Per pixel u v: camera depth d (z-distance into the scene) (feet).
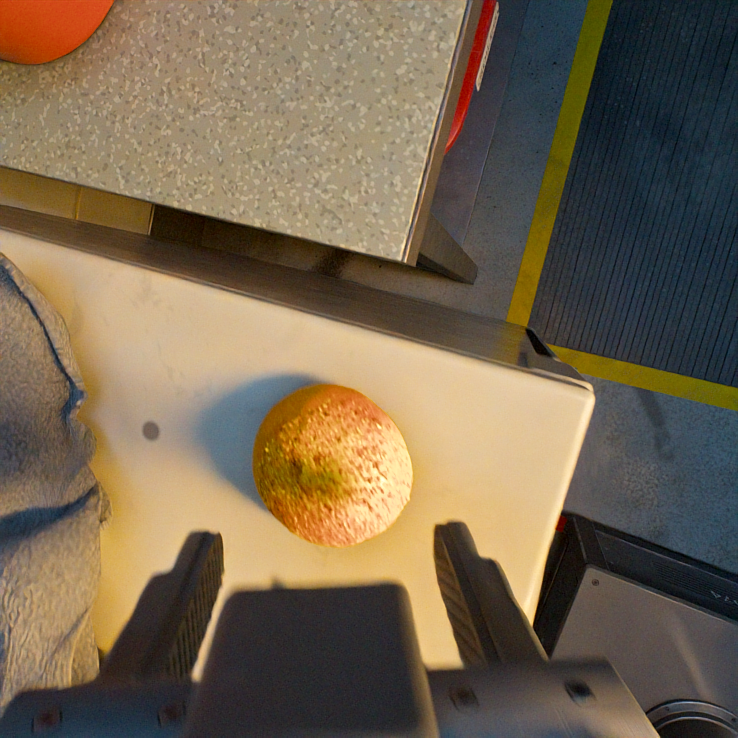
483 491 0.851
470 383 0.843
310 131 1.143
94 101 1.263
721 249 3.558
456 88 1.123
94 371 1.009
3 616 0.804
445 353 0.855
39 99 1.299
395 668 0.254
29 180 2.858
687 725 2.818
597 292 3.761
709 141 3.526
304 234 1.165
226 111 1.186
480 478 0.851
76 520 0.869
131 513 1.014
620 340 3.750
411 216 1.108
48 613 0.822
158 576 0.522
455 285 4.008
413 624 0.288
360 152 1.121
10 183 2.763
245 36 1.162
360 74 1.109
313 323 0.899
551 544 3.988
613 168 3.684
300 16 1.129
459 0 1.051
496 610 0.467
